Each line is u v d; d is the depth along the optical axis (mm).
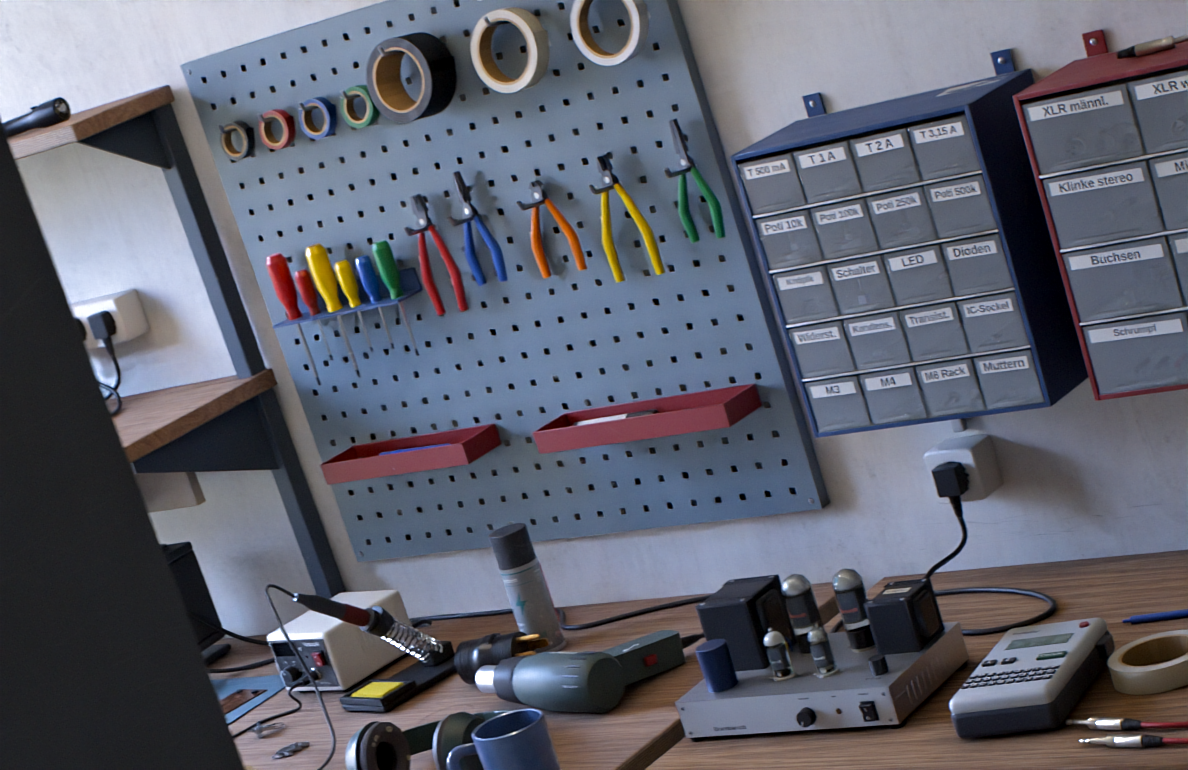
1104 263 2784
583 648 3460
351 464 3683
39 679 965
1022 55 2900
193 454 3734
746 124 3162
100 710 985
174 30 3660
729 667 2956
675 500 3456
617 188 3268
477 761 3067
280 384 3838
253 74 3578
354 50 3452
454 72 3347
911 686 2832
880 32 2996
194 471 3734
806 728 2885
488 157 3396
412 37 3334
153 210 3841
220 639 4140
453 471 3675
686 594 3544
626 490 3500
